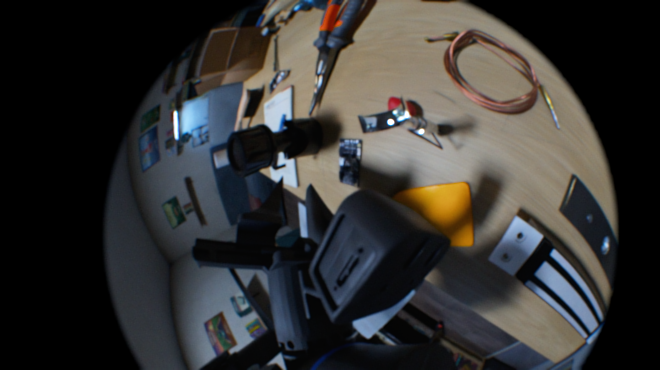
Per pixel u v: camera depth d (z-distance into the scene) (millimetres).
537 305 92
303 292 86
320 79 139
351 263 50
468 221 127
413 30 52
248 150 123
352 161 189
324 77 137
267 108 254
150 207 841
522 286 106
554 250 55
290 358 73
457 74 64
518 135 65
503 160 85
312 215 161
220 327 1153
